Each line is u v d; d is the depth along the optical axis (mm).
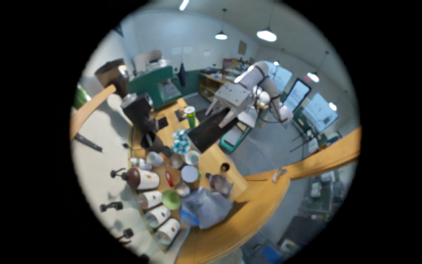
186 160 349
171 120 606
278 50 1252
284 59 1366
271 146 1587
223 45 1417
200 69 1884
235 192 336
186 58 1338
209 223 182
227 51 1680
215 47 1402
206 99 2467
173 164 344
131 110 250
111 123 152
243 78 202
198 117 1893
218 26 747
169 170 371
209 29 787
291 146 1638
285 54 1161
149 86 397
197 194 261
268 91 261
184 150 464
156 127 504
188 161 375
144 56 382
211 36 1014
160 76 406
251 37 1205
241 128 1672
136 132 415
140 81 306
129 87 260
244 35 1164
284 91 2330
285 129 2081
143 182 181
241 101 195
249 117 766
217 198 270
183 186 329
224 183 329
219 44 1344
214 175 359
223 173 405
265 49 1684
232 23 629
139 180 163
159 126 551
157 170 351
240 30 927
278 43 793
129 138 311
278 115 299
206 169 411
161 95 546
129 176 133
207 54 1526
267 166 1276
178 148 461
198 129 234
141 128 376
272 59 1819
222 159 458
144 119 373
